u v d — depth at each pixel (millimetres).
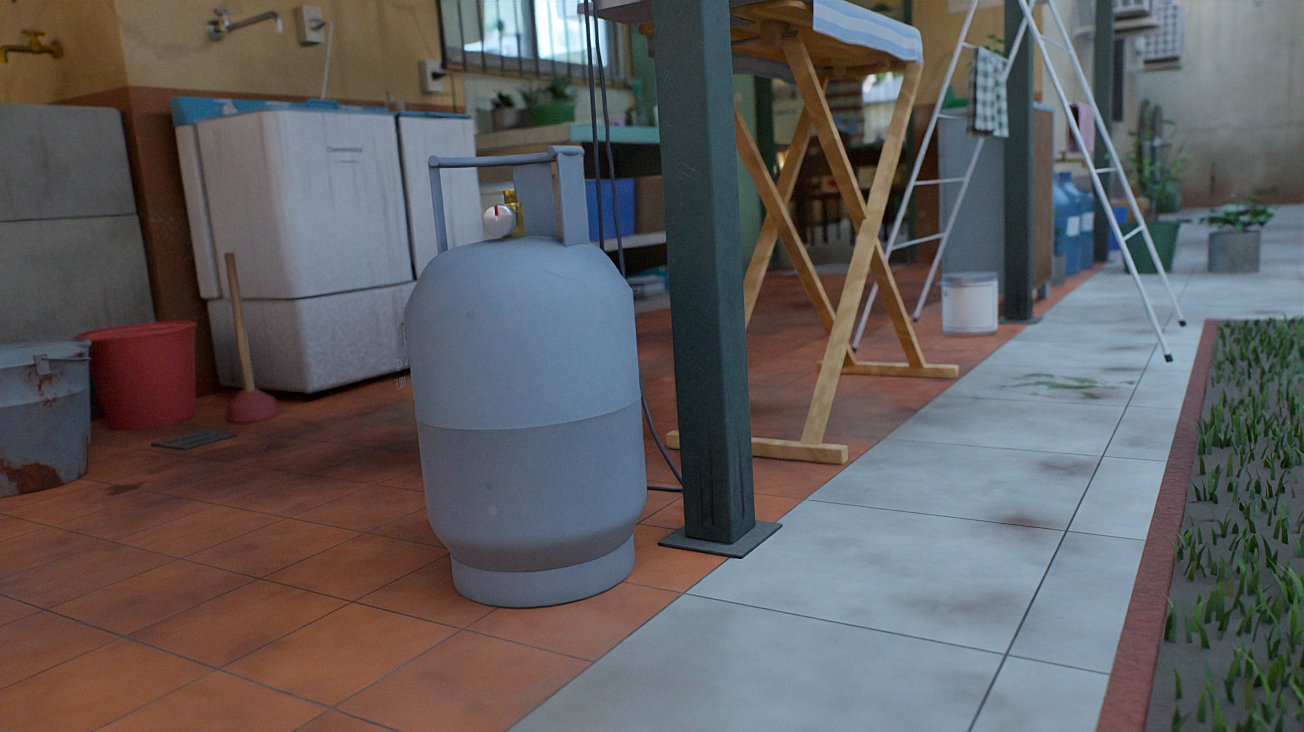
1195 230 6746
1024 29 3022
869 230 2002
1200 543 1258
